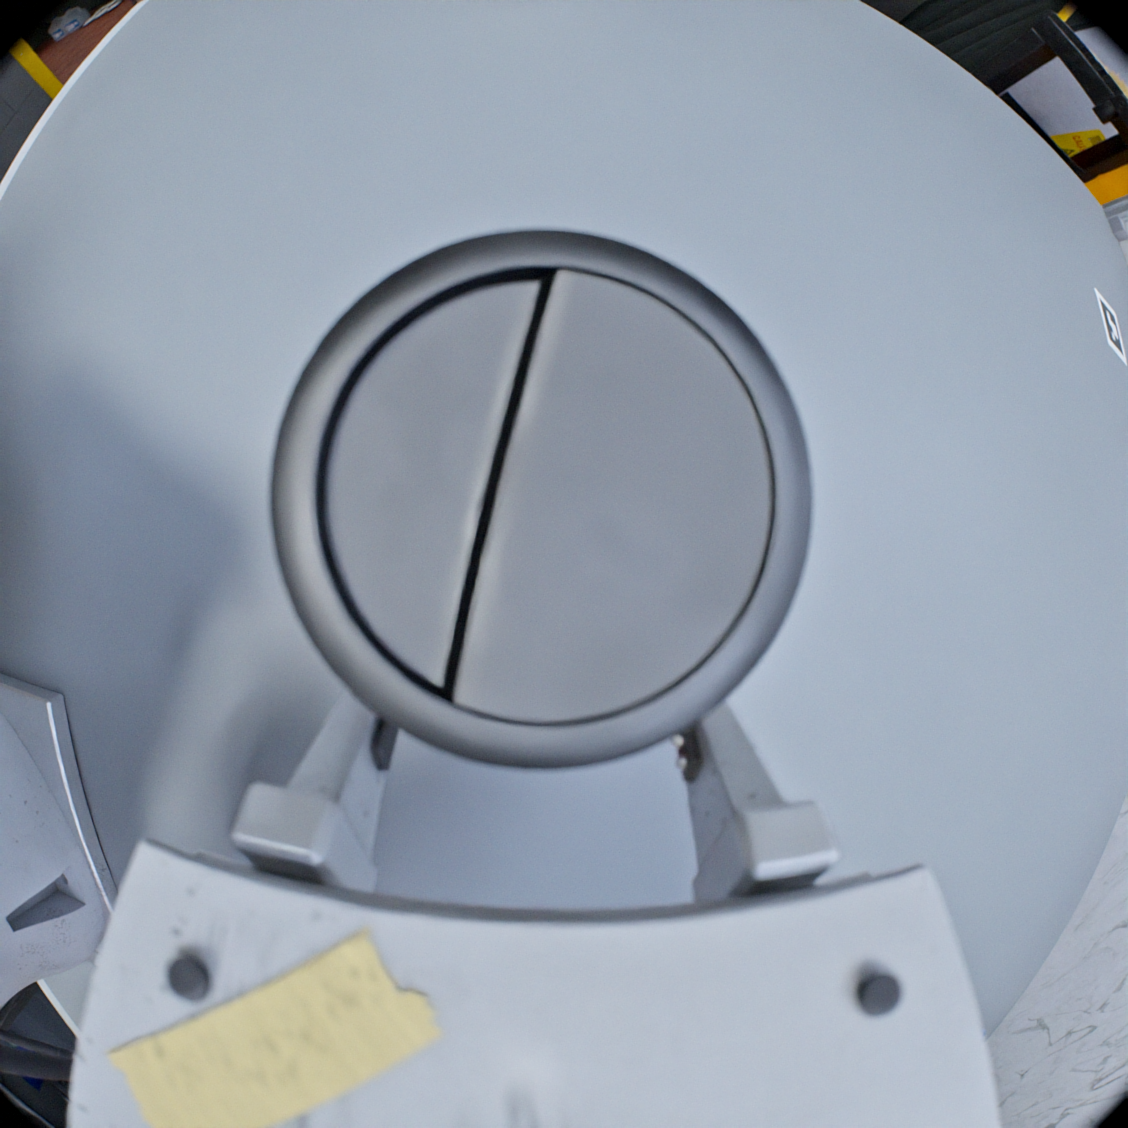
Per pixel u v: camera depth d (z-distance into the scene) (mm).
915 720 222
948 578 218
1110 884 293
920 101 201
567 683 67
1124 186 244
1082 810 288
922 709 222
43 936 97
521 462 64
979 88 215
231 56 134
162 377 158
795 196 191
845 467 203
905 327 205
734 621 70
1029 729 246
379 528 66
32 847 115
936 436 211
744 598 70
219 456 166
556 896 199
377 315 58
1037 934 312
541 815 195
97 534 158
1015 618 232
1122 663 277
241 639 173
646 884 205
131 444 158
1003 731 239
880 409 204
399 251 169
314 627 60
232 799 175
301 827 57
